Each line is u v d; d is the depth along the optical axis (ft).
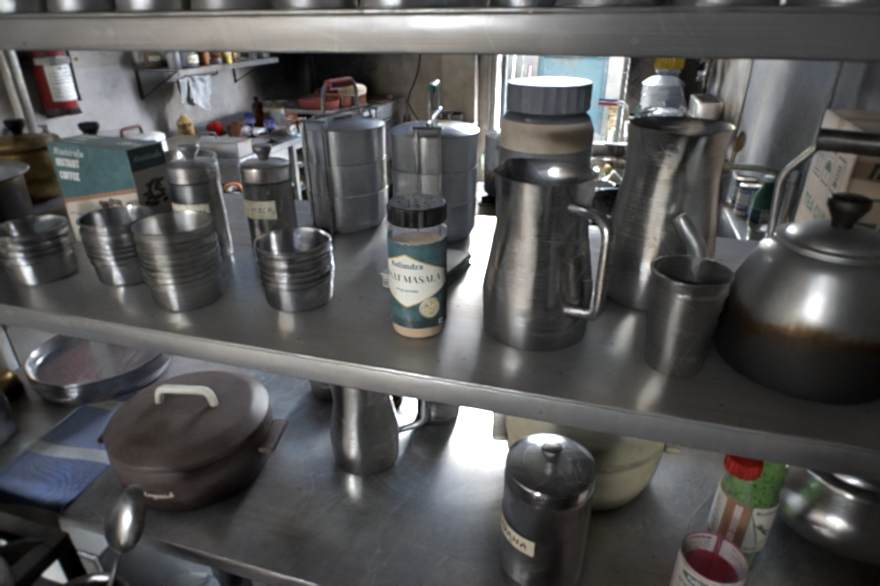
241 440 2.728
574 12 1.203
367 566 2.487
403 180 2.620
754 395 1.645
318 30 1.375
